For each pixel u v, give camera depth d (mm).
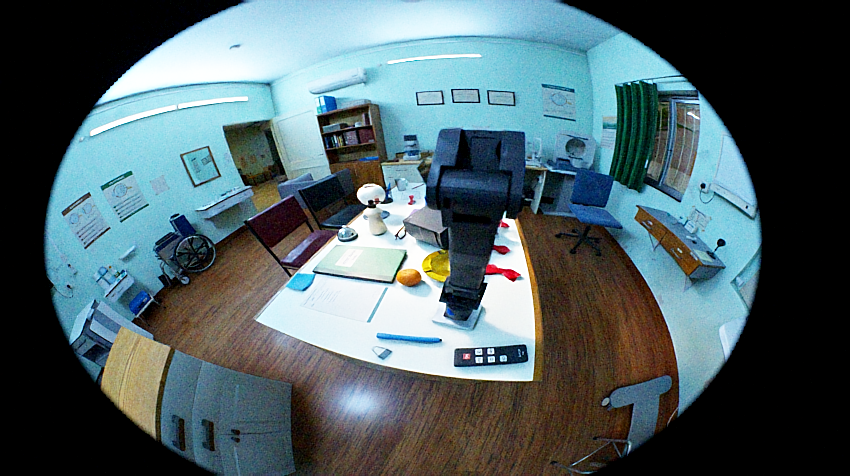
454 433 482
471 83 1581
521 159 148
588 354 712
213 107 1349
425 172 1101
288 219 1135
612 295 1031
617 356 610
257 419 372
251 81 1520
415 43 1187
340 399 704
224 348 933
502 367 304
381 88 1881
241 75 1185
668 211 702
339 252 692
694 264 334
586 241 1537
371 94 1978
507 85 1463
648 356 481
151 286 1216
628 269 1185
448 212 195
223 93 1320
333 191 1532
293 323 448
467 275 302
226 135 4462
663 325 560
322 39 866
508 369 296
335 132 2542
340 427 534
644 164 832
